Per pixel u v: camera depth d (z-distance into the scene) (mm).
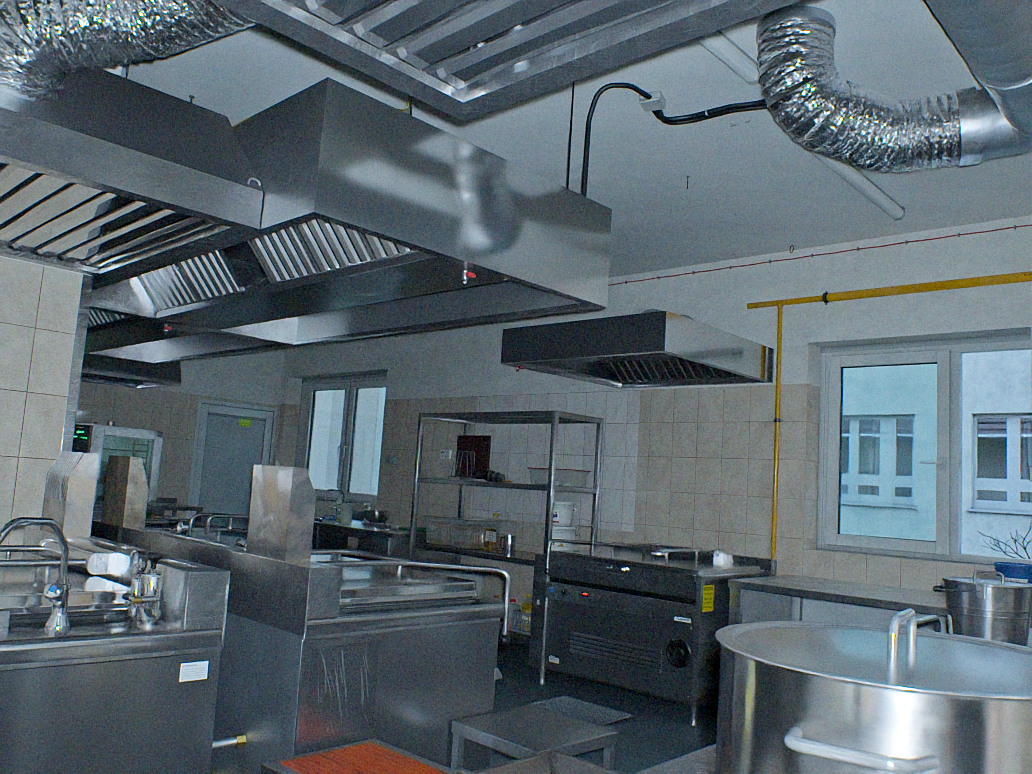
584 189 3598
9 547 2674
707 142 4204
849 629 875
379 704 2587
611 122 4052
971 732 581
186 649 2112
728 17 1356
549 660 5507
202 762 2131
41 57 2249
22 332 3383
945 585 2704
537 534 7194
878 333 5408
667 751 4273
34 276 3423
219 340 6006
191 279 4177
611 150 4388
